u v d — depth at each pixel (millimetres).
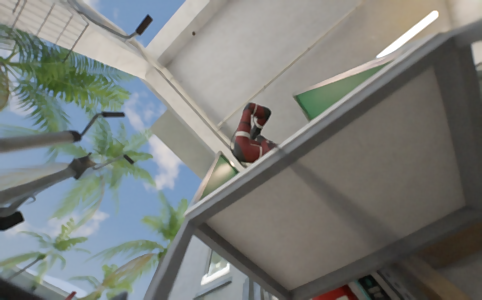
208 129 1956
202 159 5606
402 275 728
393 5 1668
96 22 585
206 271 1835
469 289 566
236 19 1734
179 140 5350
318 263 597
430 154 427
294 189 466
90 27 918
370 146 417
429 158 431
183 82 1980
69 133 386
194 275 1904
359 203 489
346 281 571
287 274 621
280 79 1969
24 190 508
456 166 442
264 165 412
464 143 386
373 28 1753
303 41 1812
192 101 1829
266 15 1719
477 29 252
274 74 1948
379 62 469
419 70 306
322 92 908
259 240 545
